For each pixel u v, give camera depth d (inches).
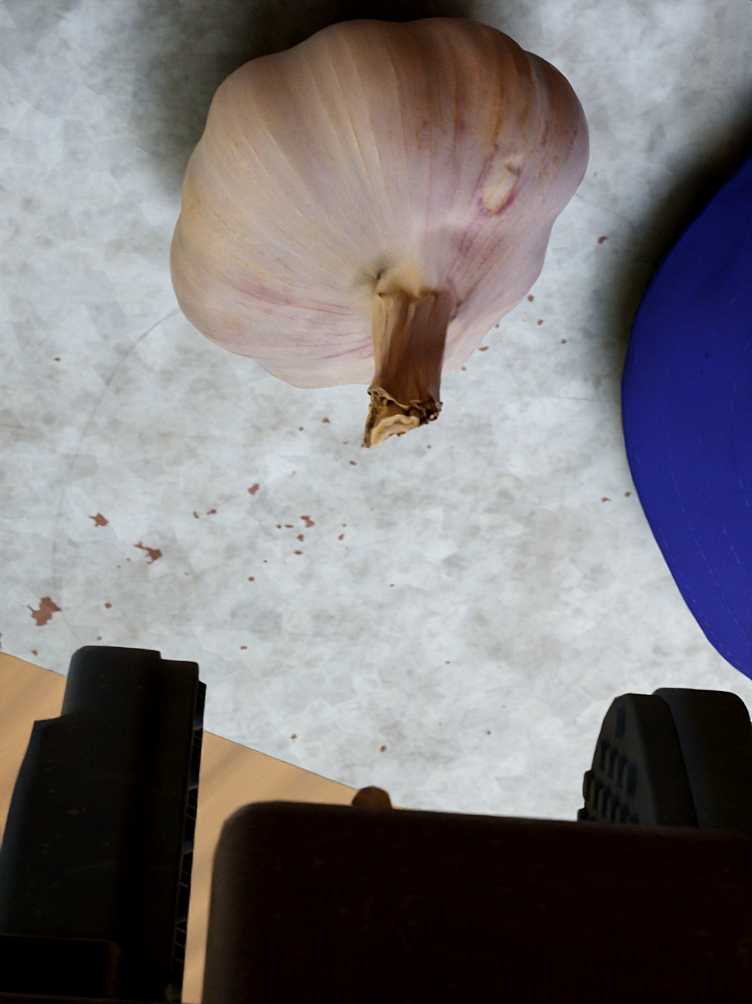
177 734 7.38
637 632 17.07
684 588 15.96
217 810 23.28
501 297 13.10
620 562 16.63
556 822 5.25
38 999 5.83
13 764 22.42
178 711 7.50
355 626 16.55
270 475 15.60
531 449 15.86
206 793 23.11
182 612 16.19
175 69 13.67
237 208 12.68
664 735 7.66
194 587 16.07
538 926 4.91
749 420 14.84
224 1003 4.64
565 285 15.10
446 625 16.70
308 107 12.51
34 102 13.64
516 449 15.84
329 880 4.97
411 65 12.52
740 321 14.57
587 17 13.95
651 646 17.18
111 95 13.70
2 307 14.44
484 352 15.30
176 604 16.13
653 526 15.58
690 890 5.07
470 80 12.62
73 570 15.79
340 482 15.74
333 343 13.00
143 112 13.81
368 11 13.67
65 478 15.32
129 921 6.57
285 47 13.71
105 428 15.13
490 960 4.79
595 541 16.47
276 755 17.18
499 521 16.20
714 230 14.49
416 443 15.66
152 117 13.84
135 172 14.04
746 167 14.36
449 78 12.60
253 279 12.76
